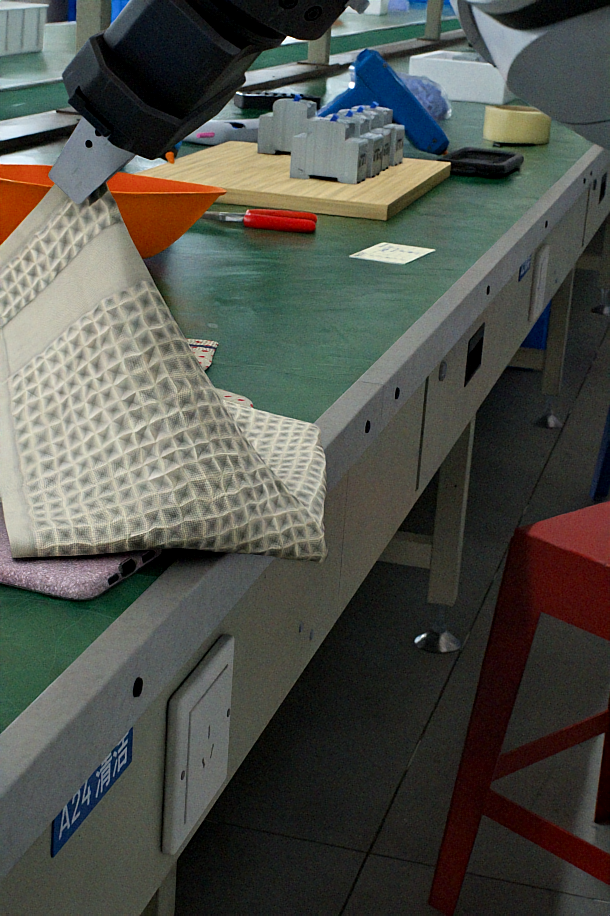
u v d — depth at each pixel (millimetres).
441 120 2774
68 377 778
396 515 1325
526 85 465
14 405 794
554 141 2580
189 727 802
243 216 1669
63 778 607
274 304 1314
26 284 807
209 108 742
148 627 691
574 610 1653
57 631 684
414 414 1339
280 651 1000
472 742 1772
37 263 803
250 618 918
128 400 763
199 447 760
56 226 794
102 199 778
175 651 721
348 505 1135
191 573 751
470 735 1773
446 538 2454
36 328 798
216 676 838
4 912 622
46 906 666
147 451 756
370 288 1399
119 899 759
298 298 1342
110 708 647
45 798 591
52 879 668
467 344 1555
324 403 1045
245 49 704
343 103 2214
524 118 2504
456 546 2453
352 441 1021
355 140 1867
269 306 1306
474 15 496
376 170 1936
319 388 1079
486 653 1746
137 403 761
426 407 1380
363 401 1050
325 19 700
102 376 768
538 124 2514
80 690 630
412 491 1384
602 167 2542
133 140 705
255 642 937
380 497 1247
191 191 1499
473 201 1916
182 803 810
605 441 3204
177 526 747
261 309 1293
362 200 1749
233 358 1140
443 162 2100
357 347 1194
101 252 775
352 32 5077
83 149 764
